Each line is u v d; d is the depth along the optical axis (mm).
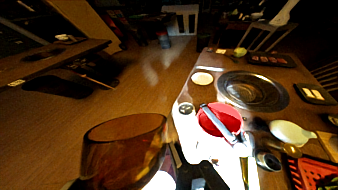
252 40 1524
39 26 1867
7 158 808
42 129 974
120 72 1624
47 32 1976
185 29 2588
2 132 971
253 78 510
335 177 218
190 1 4476
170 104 1118
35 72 602
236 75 521
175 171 69
